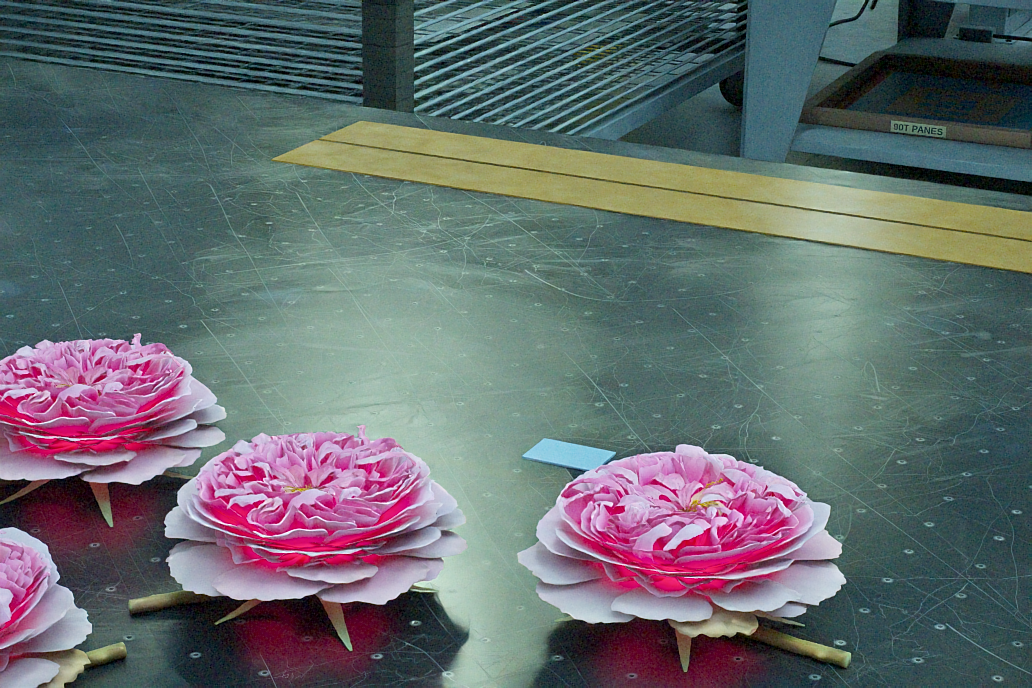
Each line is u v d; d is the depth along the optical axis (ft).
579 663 2.195
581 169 3.936
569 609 2.182
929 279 3.373
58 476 2.450
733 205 3.731
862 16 19.764
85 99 4.402
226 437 2.741
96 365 2.647
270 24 12.386
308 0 11.298
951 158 13.505
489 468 2.658
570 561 2.257
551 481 2.623
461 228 3.597
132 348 2.695
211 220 3.622
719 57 15.678
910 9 16.911
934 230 3.607
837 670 2.188
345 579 2.190
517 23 13.924
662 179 3.880
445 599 2.325
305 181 3.852
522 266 3.410
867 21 19.555
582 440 2.745
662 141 15.485
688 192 3.813
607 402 2.869
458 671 2.176
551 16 13.801
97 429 2.506
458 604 2.314
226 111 4.323
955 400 2.891
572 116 16.139
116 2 11.845
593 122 13.636
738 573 2.184
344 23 12.408
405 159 3.986
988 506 2.570
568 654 2.212
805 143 13.884
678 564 2.185
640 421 2.808
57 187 3.797
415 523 2.277
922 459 2.701
